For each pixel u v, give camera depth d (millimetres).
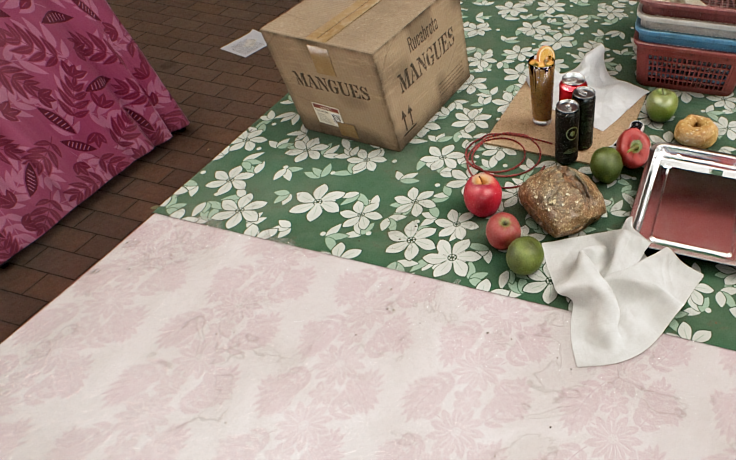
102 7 2081
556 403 784
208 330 857
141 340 844
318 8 1060
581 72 1251
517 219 1016
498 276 929
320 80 1054
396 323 869
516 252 874
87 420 761
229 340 846
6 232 1951
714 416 773
